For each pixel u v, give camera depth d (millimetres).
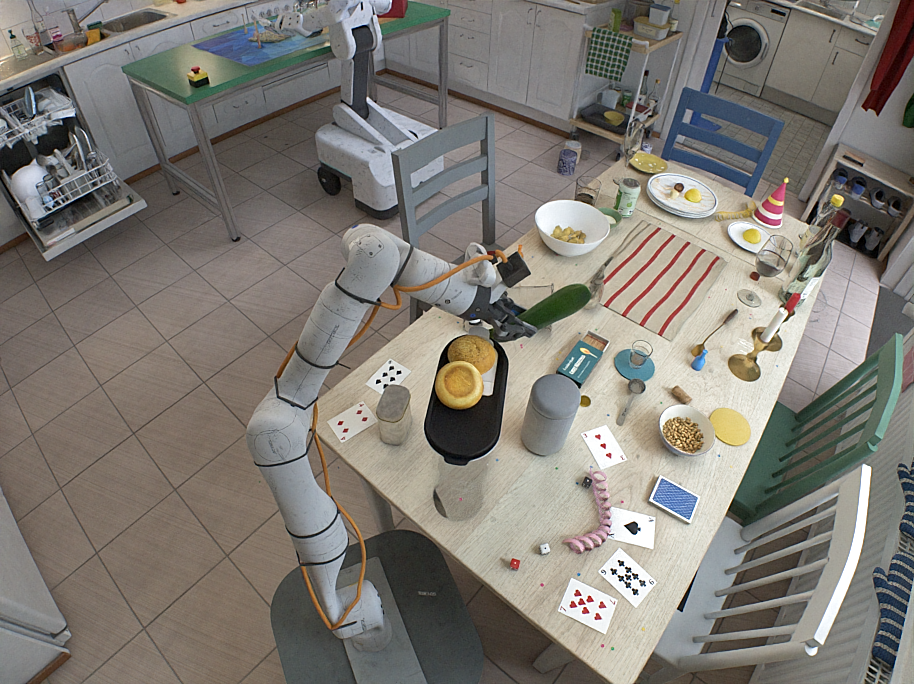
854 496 786
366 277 668
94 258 2504
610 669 723
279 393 780
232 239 2583
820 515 879
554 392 882
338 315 694
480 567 836
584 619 775
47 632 1199
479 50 3388
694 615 1020
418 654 1104
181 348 2096
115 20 2719
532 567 836
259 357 2073
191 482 1687
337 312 691
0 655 1055
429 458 976
